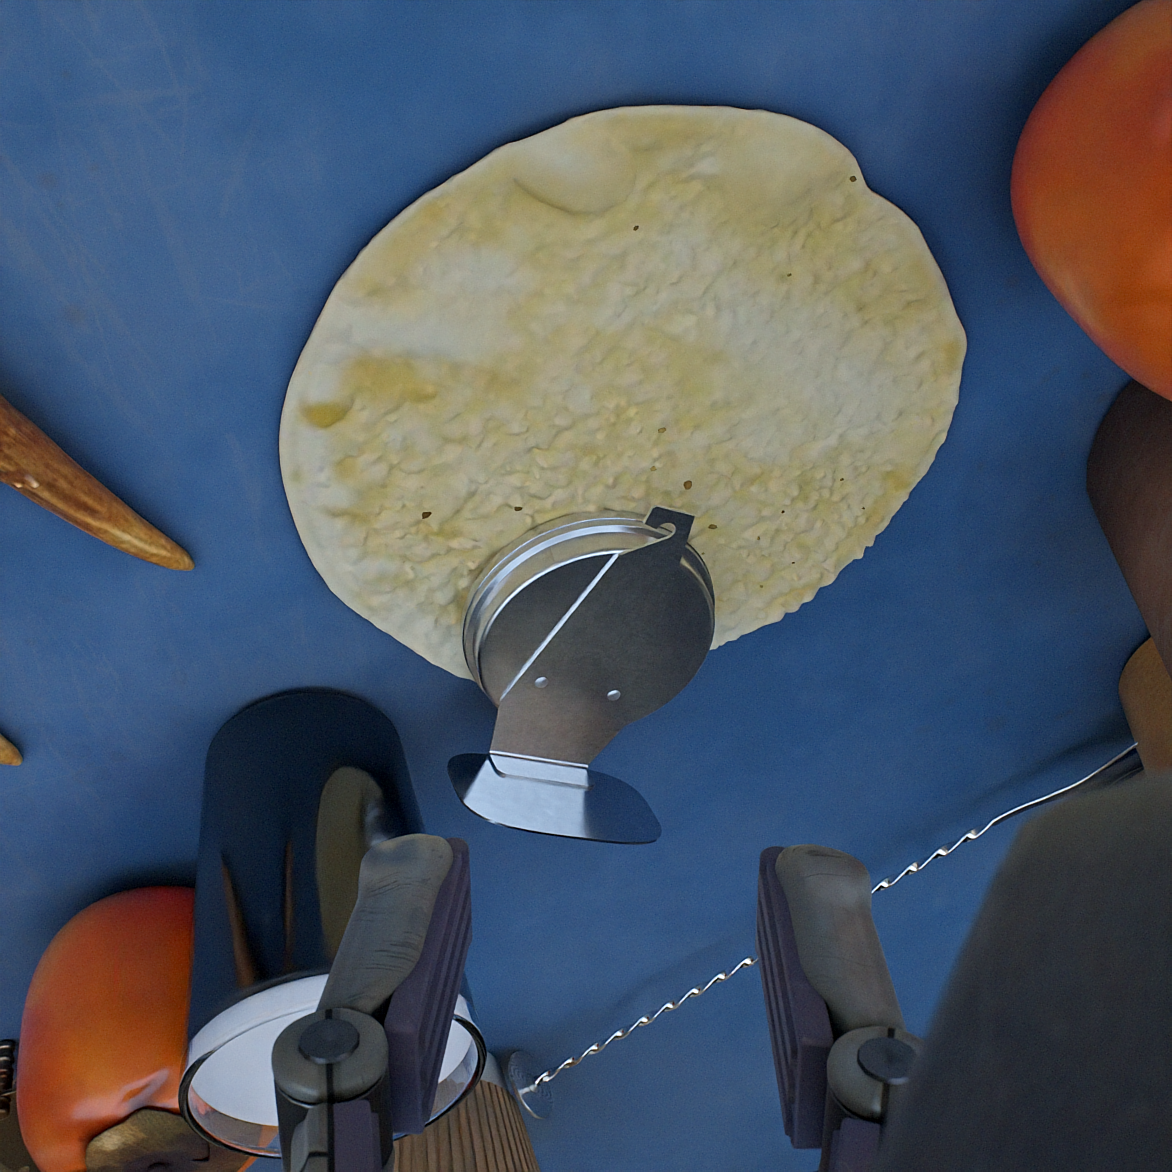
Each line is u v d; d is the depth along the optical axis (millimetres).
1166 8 274
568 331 323
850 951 157
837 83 298
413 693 395
